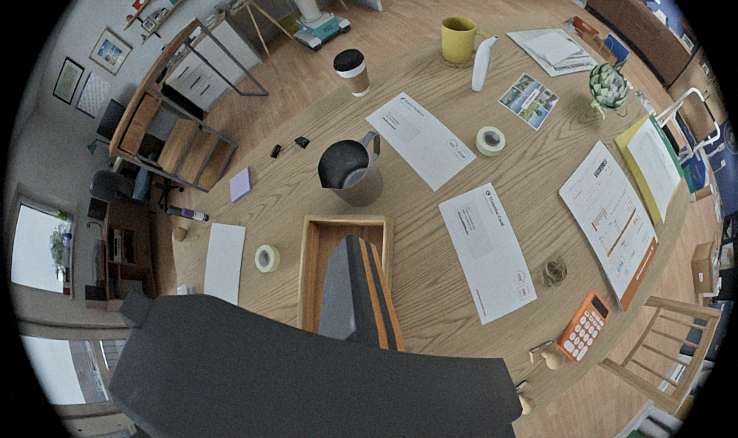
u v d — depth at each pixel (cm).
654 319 25.7
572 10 110.2
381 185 38.4
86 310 67.4
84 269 81.3
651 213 22.0
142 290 151.0
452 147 38.0
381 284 7.8
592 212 27.7
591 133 30.6
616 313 22.4
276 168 47.3
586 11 104.5
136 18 62.3
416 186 38.3
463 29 36.4
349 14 172.2
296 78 161.1
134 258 136.5
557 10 115.3
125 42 73.7
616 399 46.5
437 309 33.0
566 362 24.0
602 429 41.3
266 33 187.8
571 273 27.8
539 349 25.4
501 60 39.5
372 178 32.9
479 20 131.9
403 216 37.7
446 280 33.7
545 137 33.7
